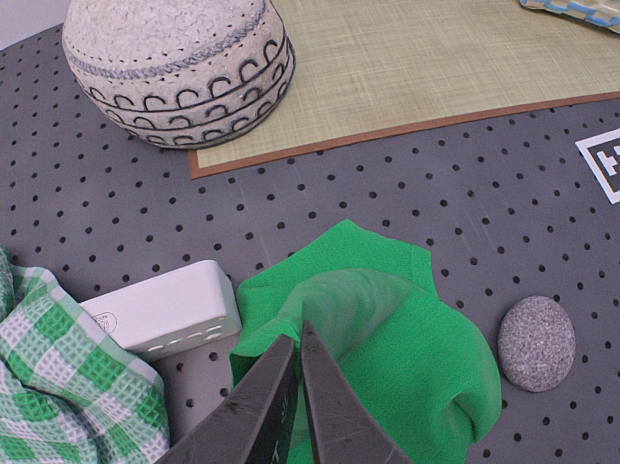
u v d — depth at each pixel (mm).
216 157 333
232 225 312
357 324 185
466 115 345
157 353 255
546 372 234
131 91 264
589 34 392
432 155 333
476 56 373
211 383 268
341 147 337
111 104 285
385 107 349
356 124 342
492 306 284
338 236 287
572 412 251
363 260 285
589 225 306
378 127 341
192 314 224
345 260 289
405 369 249
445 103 350
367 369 250
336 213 314
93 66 254
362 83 360
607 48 384
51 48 401
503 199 316
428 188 321
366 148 336
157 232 311
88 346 213
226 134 323
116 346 215
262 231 310
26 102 371
